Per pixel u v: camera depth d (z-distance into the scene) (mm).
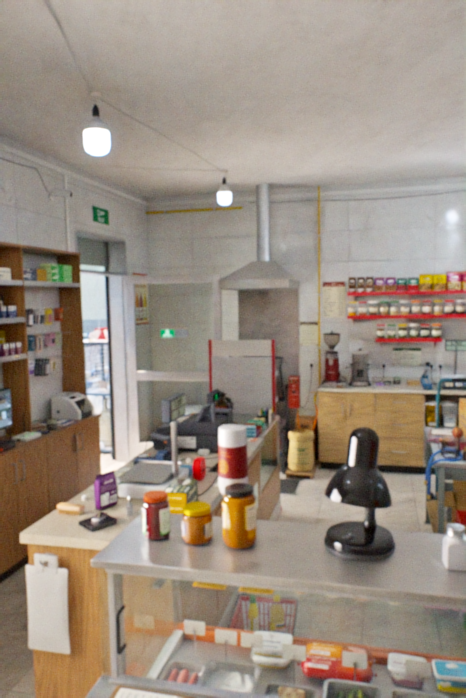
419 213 6142
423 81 3308
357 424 5958
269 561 1386
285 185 6281
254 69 3085
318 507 5028
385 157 5099
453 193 6046
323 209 6375
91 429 4854
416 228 6164
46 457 4198
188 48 2814
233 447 1535
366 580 1286
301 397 6637
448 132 4355
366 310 6226
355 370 6188
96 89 3337
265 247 6241
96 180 5634
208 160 5085
